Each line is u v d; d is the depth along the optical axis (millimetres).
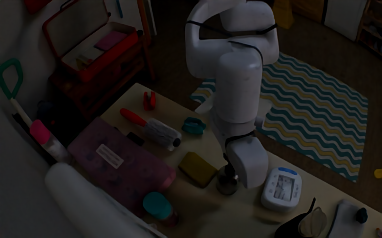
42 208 345
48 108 1400
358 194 1184
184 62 2043
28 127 772
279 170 580
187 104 1748
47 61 1345
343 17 2098
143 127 732
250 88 335
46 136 516
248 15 562
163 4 2849
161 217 416
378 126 1492
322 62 1988
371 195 1144
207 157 657
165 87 1870
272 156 643
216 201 578
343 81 1827
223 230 530
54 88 1525
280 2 2182
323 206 532
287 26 2317
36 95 1380
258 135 1550
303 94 1743
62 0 1155
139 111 772
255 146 397
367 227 446
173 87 1864
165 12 2684
